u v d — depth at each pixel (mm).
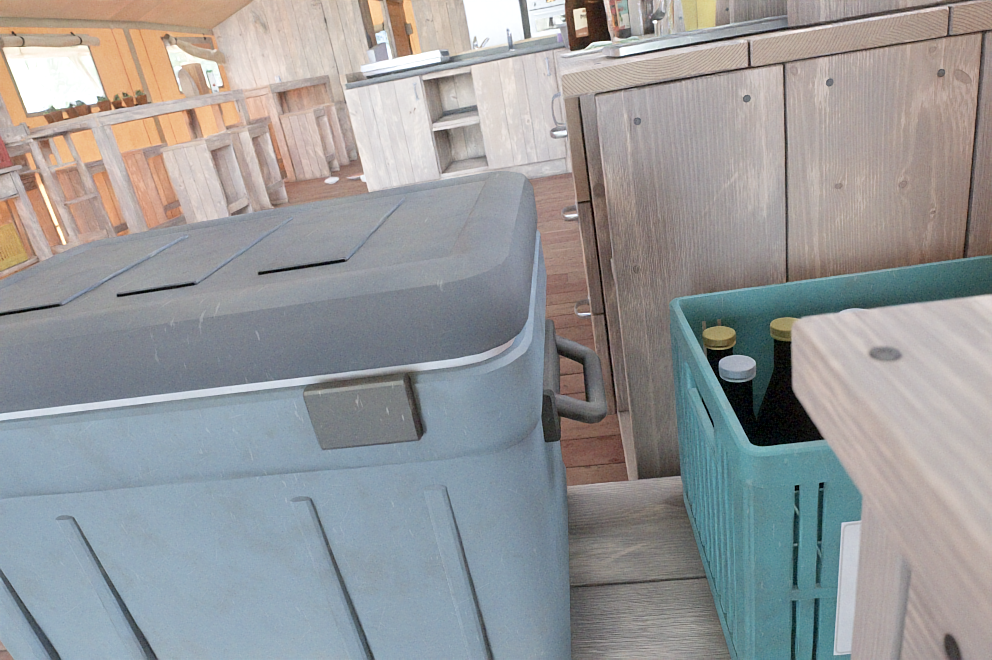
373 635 522
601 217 1319
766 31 709
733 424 459
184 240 670
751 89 668
